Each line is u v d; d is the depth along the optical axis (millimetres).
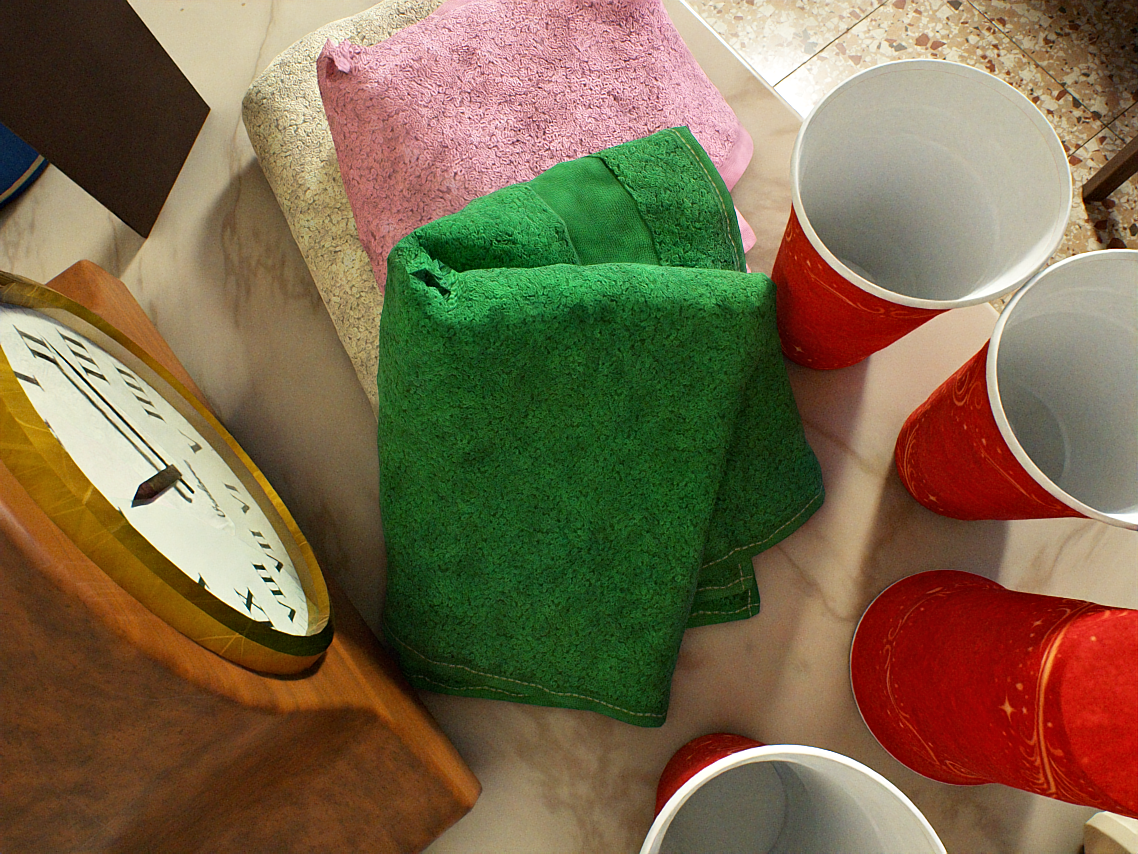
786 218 337
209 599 167
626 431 279
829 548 306
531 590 279
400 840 248
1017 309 221
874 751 289
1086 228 1200
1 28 250
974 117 237
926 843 186
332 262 313
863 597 302
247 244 343
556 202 273
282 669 190
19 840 155
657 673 283
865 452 314
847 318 251
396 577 286
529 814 289
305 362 331
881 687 278
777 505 294
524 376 259
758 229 336
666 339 263
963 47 1275
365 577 310
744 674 297
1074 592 299
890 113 244
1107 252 213
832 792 231
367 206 289
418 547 283
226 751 177
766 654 298
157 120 328
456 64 280
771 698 295
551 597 280
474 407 261
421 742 251
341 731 230
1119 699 188
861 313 242
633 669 284
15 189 347
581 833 287
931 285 282
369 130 281
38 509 147
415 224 284
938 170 258
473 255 259
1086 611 204
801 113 1260
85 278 291
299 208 319
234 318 336
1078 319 242
